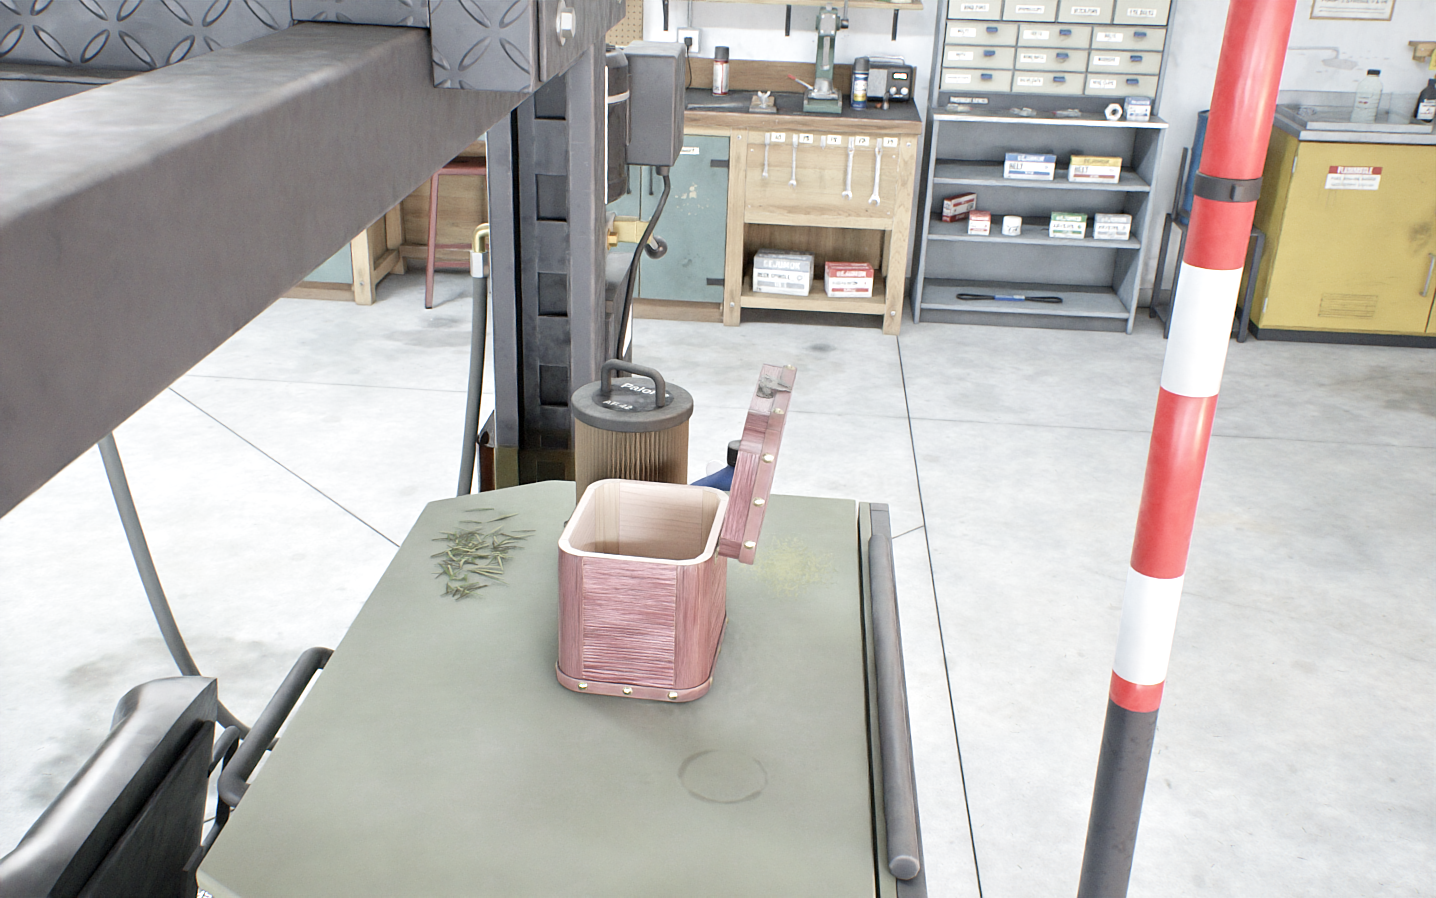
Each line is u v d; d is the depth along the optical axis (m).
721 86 6.072
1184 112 6.193
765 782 1.109
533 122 1.729
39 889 1.208
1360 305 5.969
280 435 4.792
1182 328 1.844
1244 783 3.173
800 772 1.123
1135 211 6.129
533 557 1.444
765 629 1.327
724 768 1.124
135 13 1.003
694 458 4.736
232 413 4.958
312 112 0.779
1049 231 6.068
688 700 1.206
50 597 3.743
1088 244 6.005
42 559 3.933
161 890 1.494
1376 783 3.197
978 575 4.033
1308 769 3.233
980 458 4.824
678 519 1.309
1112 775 2.111
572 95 1.648
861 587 1.449
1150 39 5.826
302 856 1.013
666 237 5.936
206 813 2.946
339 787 1.086
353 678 1.226
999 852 2.916
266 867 1.002
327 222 0.813
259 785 1.086
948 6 5.863
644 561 1.159
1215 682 3.556
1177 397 1.874
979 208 6.400
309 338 5.724
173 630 1.913
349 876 0.995
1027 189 6.353
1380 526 4.438
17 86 0.993
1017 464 4.787
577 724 1.173
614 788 1.095
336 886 0.986
